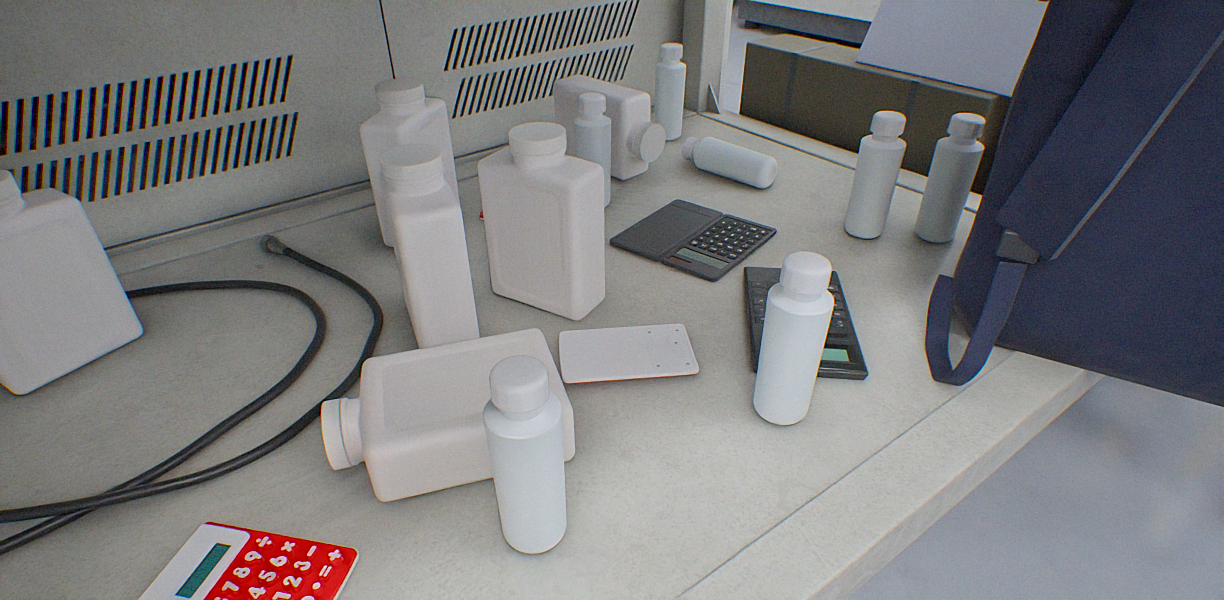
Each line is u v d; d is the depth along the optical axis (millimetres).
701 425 576
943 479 516
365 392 533
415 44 958
